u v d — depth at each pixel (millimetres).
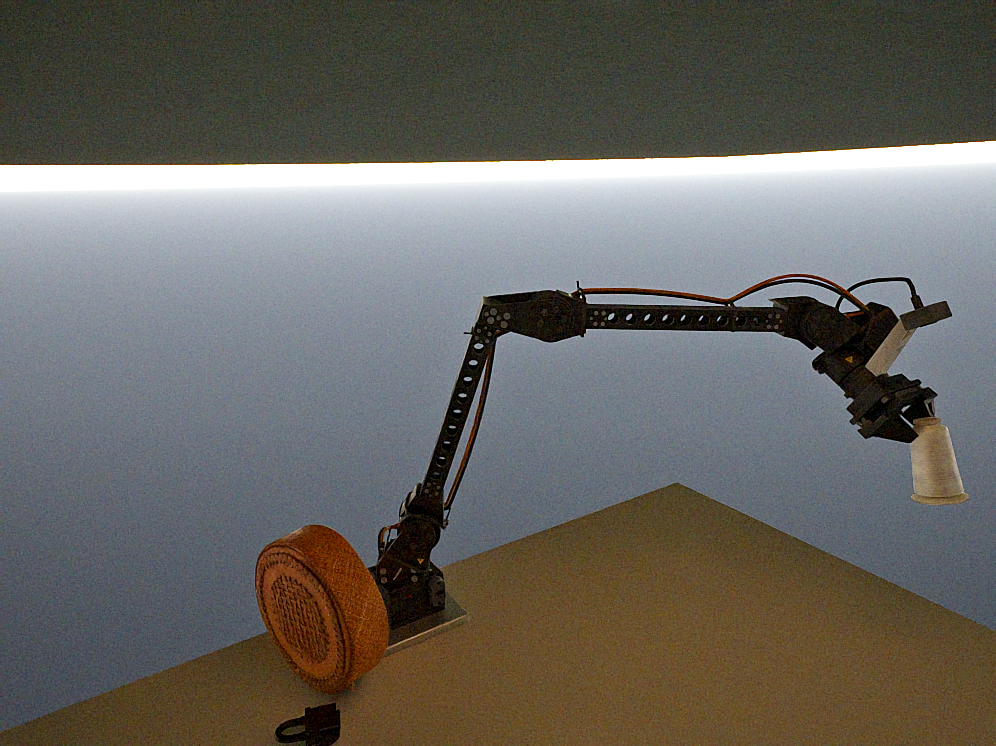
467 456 1098
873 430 968
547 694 955
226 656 1053
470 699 950
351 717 926
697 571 1234
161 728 922
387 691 969
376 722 916
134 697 979
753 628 1080
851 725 894
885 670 988
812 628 1078
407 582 1075
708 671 991
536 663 1015
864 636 1058
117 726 929
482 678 988
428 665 1017
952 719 903
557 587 1197
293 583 941
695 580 1207
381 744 881
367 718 923
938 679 971
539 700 944
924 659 1009
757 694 947
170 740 902
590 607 1140
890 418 954
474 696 955
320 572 892
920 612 1112
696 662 1009
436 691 966
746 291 1016
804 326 993
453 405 1022
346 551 931
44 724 939
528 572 1244
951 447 942
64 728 931
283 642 993
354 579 911
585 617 1115
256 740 895
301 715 933
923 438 945
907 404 989
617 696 948
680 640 1056
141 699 974
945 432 939
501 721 911
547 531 1384
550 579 1221
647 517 1429
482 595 1180
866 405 973
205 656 1055
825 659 1011
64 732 924
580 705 934
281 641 997
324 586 892
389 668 1014
